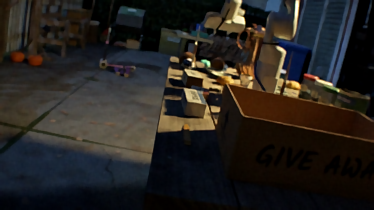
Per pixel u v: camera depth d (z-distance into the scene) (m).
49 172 1.907
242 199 0.513
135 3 8.228
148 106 3.608
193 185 0.528
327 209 0.525
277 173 0.566
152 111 3.466
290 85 1.673
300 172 0.564
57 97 3.280
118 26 7.607
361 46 5.436
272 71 1.165
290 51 5.574
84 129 2.648
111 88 4.020
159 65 6.272
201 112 0.882
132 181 2.026
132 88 4.218
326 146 0.549
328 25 5.240
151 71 5.548
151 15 8.320
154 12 8.300
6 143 2.118
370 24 5.175
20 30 4.929
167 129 0.753
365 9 5.402
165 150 0.639
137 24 7.534
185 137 0.717
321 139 0.547
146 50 7.987
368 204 0.565
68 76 4.172
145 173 2.160
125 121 3.020
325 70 5.112
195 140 0.721
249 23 8.320
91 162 2.147
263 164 0.561
